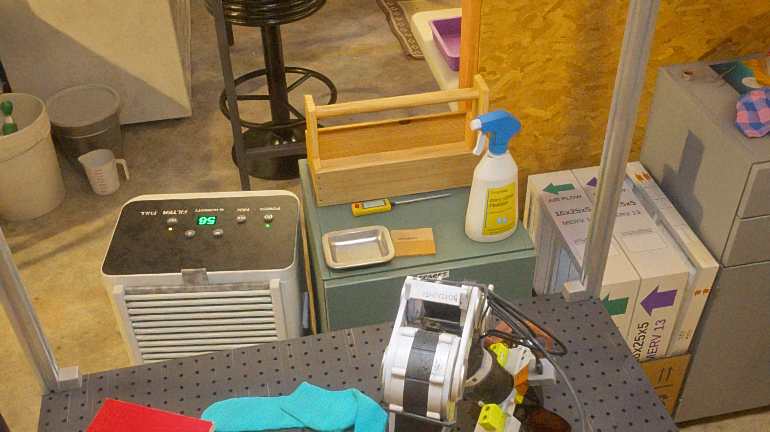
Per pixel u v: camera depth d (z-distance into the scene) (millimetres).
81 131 2977
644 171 2006
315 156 1592
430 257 1490
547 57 1830
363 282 1450
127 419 1210
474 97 1604
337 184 1585
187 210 1805
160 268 1659
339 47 3883
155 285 1662
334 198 1605
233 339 1740
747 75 1858
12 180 2784
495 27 1757
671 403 2007
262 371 1317
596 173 2003
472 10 1734
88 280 2657
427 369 787
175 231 1750
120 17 3053
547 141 1980
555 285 1950
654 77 1923
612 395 1264
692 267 1793
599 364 1313
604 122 1978
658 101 1929
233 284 1655
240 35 4004
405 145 1742
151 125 3381
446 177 1628
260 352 1349
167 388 1294
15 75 3113
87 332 2477
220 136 3305
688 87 1824
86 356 2402
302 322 1786
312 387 1269
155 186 3050
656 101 1938
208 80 3664
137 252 1699
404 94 3531
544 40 1801
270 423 1227
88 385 1303
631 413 1237
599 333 1365
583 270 1404
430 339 808
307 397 1254
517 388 1125
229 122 3386
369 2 4268
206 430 1192
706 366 1968
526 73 1846
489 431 1106
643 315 1787
